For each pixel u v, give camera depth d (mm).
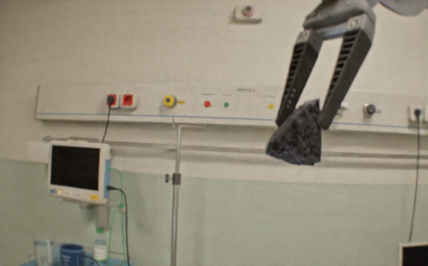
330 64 1540
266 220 1526
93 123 1688
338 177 1494
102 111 1594
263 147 1556
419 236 1401
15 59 1815
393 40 1499
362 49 283
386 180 1456
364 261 1438
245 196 1549
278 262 1501
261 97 1490
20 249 1708
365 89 1506
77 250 1179
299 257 1489
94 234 1641
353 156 1442
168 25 1672
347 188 1483
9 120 1782
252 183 1550
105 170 1316
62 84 1738
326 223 1484
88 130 1689
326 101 275
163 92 1556
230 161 1572
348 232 1464
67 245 1247
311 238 1489
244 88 1504
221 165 1577
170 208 1594
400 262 1181
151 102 1561
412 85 1469
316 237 1485
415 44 1479
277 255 1505
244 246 1530
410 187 1433
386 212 1443
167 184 1606
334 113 276
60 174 1339
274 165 1542
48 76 1759
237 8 1581
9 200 1742
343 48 293
